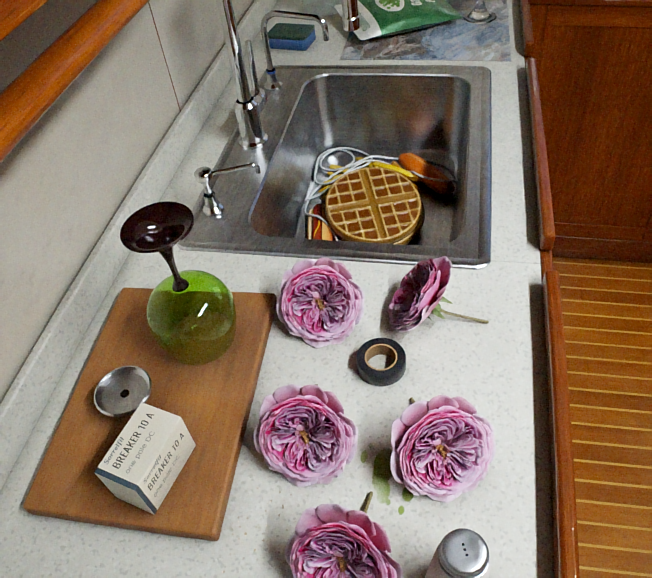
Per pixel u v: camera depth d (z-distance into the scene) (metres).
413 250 0.831
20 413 0.674
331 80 1.202
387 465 0.625
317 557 0.525
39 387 0.706
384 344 0.708
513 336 0.719
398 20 1.239
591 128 1.646
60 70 0.303
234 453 0.633
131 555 0.587
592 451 1.539
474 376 0.687
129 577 0.572
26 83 0.285
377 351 0.717
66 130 0.742
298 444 0.620
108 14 0.342
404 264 0.818
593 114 1.613
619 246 1.924
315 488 0.617
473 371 0.692
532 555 0.547
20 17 0.243
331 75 1.195
